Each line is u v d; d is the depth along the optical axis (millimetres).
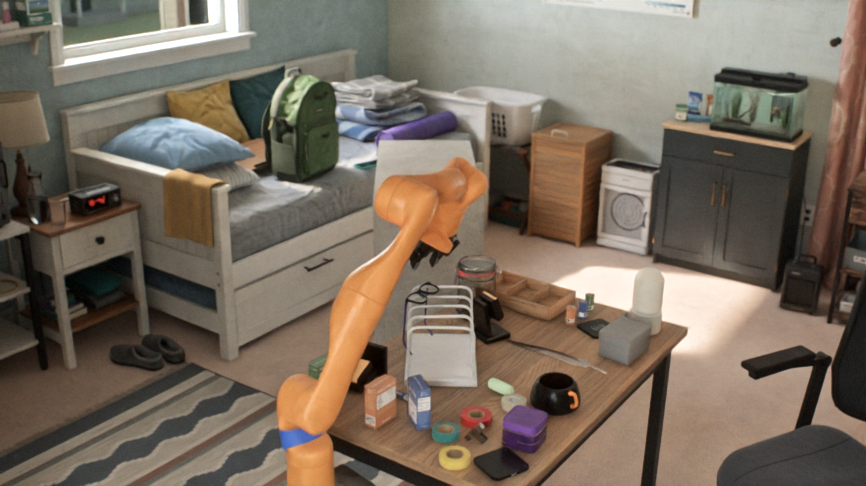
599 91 5338
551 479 3187
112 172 4076
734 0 4758
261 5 5095
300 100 4220
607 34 5214
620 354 2367
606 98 5326
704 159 4703
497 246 5251
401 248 1779
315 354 4014
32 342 3738
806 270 4397
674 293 4678
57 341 3833
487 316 2449
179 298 4131
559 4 5329
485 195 5418
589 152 5117
